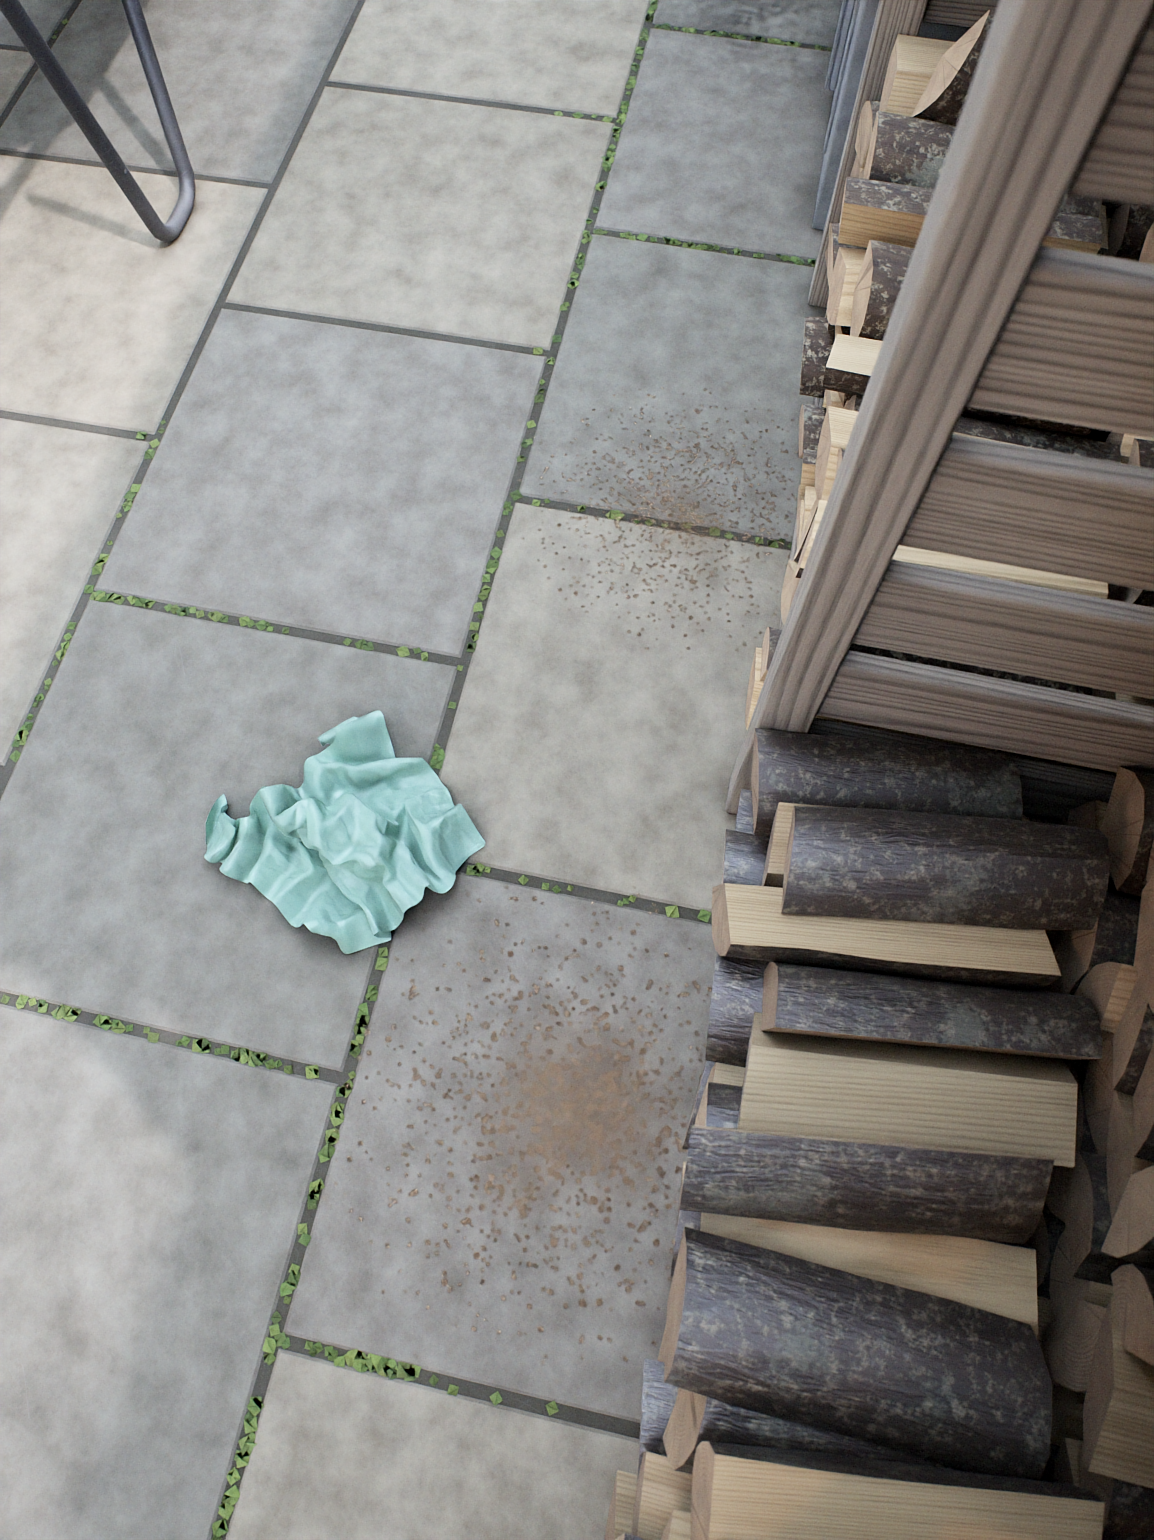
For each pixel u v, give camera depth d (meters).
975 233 0.420
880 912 0.778
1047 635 0.692
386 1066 1.000
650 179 1.451
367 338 1.346
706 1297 0.663
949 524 0.611
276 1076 0.997
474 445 1.277
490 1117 0.979
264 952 1.043
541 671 1.158
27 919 1.060
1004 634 0.702
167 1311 0.921
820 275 1.307
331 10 1.609
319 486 1.258
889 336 0.510
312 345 1.344
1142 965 0.711
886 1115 0.719
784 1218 0.688
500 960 1.037
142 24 1.277
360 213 1.435
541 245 1.405
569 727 1.131
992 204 0.406
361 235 1.418
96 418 1.305
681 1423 0.707
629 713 1.137
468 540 1.225
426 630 1.180
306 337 1.349
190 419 1.301
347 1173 0.964
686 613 1.183
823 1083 0.730
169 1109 0.987
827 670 0.773
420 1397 0.893
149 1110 0.987
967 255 0.430
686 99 1.515
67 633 1.188
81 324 1.366
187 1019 1.019
